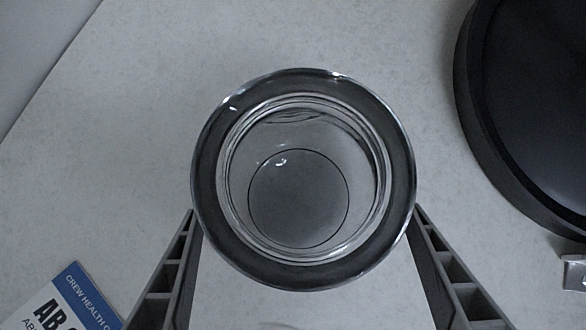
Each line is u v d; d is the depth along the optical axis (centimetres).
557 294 22.4
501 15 23.6
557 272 22.6
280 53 24.7
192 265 14.1
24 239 22.7
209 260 22.6
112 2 25.2
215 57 24.6
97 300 22.1
